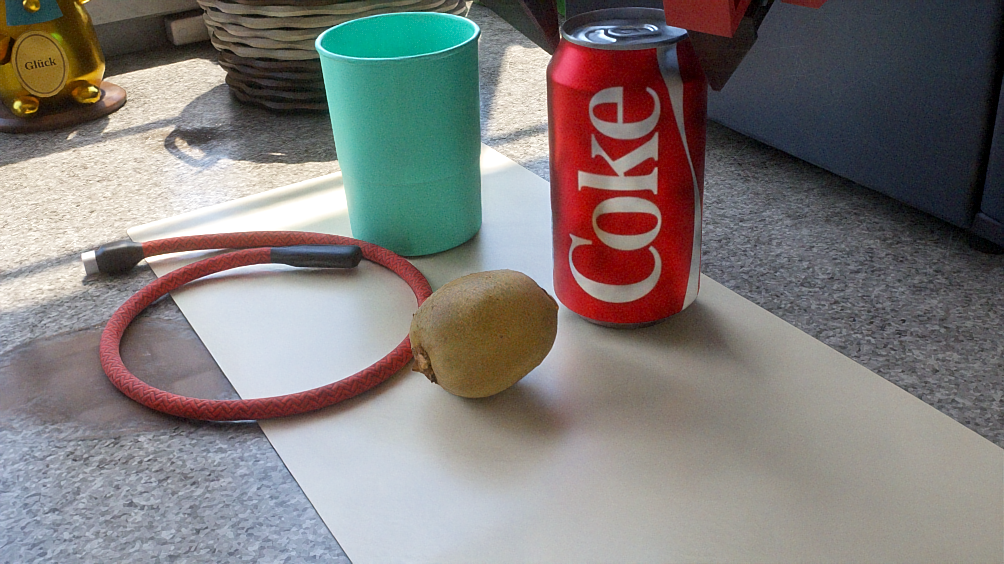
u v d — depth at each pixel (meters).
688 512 0.351
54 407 0.423
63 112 0.704
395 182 0.493
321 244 0.511
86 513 0.366
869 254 0.497
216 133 0.679
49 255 0.541
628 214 0.414
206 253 0.532
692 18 0.344
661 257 0.425
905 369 0.416
